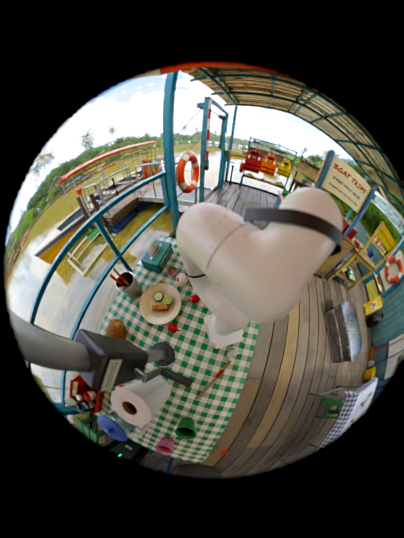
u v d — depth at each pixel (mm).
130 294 483
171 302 543
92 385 61
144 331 461
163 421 233
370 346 788
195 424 245
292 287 84
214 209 125
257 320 104
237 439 438
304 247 79
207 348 452
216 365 414
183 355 427
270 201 2951
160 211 1310
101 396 211
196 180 1572
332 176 598
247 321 266
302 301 1386
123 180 4096
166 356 412
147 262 570
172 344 448
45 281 269
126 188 3177
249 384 862
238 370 404
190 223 127
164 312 514
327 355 947
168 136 680
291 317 1264
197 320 514
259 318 100
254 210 104
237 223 113
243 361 426
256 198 2923
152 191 2862
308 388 742
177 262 674
